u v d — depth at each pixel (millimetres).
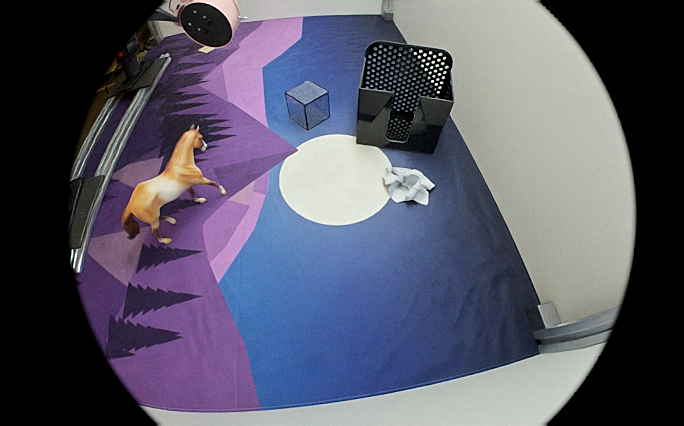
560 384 176
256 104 677
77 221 434
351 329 396
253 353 372
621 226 261
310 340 386
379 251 466
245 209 504
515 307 418
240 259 449
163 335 375
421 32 767
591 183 305
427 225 497
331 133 623
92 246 446
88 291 397
